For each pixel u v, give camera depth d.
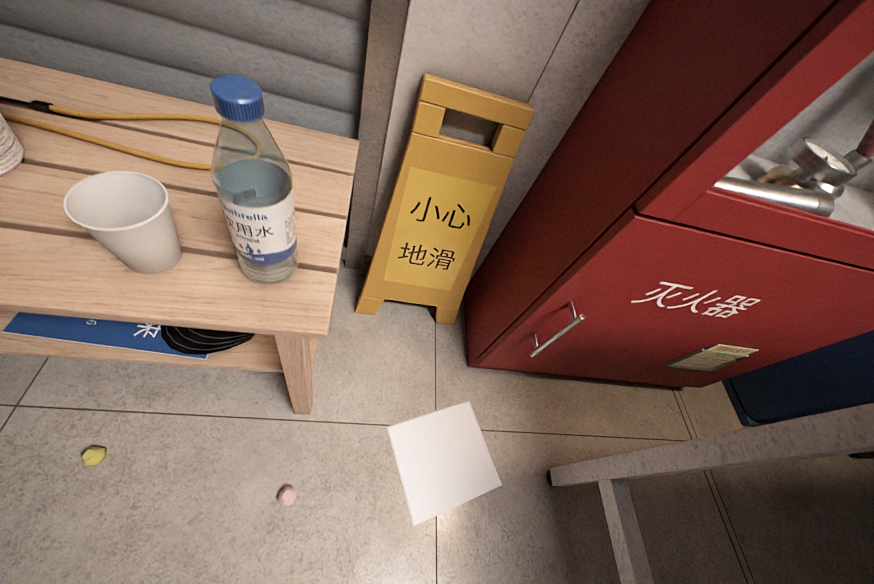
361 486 0.706
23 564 0.529
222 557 0.594
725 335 0.719
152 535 0.584
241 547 0.607
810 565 0.887
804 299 0.598
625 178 0.452
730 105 0.332
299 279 0.420
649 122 0.426
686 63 0.386
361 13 0.507
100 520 0.577
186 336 0.600
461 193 0.660
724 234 0.468
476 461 0.796
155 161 0.454
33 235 0.361
